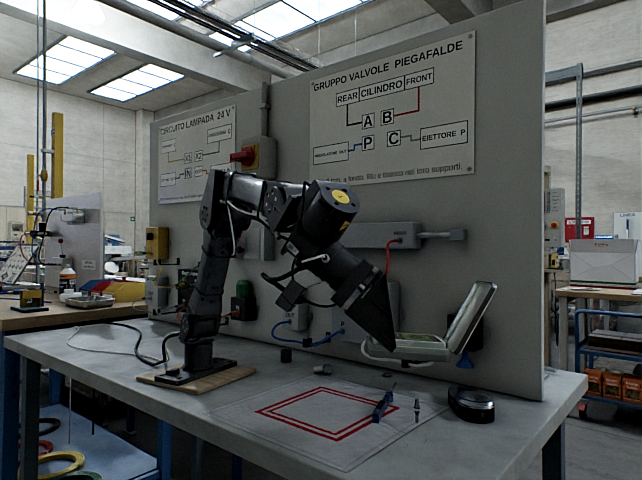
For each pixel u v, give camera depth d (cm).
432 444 67.3
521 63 88.7
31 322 151.8
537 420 77.0
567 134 806.4
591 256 328.7
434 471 59.3
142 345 131.2
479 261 93.4
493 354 91.4
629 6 751.6
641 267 735.0
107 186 1564.1
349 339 109.2
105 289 193.3
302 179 125.7
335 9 925.1
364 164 112.0
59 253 250.4
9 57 1187.9
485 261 92.6
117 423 287.4
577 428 285.4
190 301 96.8
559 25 817.5
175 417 81.6
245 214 74.3
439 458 62.9
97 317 168.2
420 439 68.9
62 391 286.2
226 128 147.3
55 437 225.2
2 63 1228.3
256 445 67.7
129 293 190.8
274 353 122.2
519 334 88.3
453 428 73.2
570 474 228.2
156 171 175.3
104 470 192.6
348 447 65.6
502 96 90.9
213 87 1389.8
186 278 153.7
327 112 119.8
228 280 146.2
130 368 107.0
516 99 89.2
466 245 95.3
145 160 1623.4
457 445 67.0
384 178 108.2
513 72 89.6
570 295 301.2
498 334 90.8
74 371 109.7
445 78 98.5
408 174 104.0
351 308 59.8
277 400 85.3
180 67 1042.5
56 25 851.8
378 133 109.4
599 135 775.2
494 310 91.4
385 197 108.2
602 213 770.9
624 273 315.9
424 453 64.3
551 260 398.6
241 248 133.6
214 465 233.4
